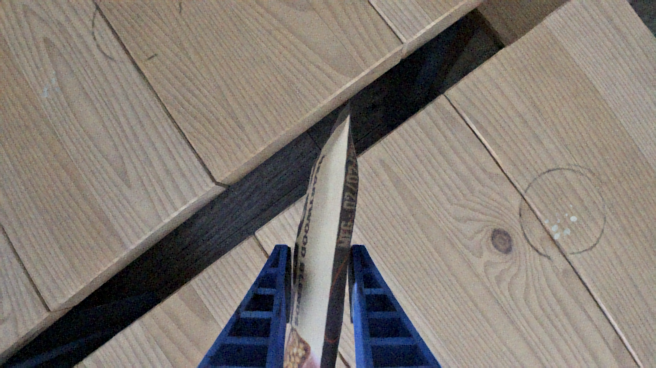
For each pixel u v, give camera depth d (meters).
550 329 0.305
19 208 0.338
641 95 0.312
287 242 0.322
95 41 0.344
